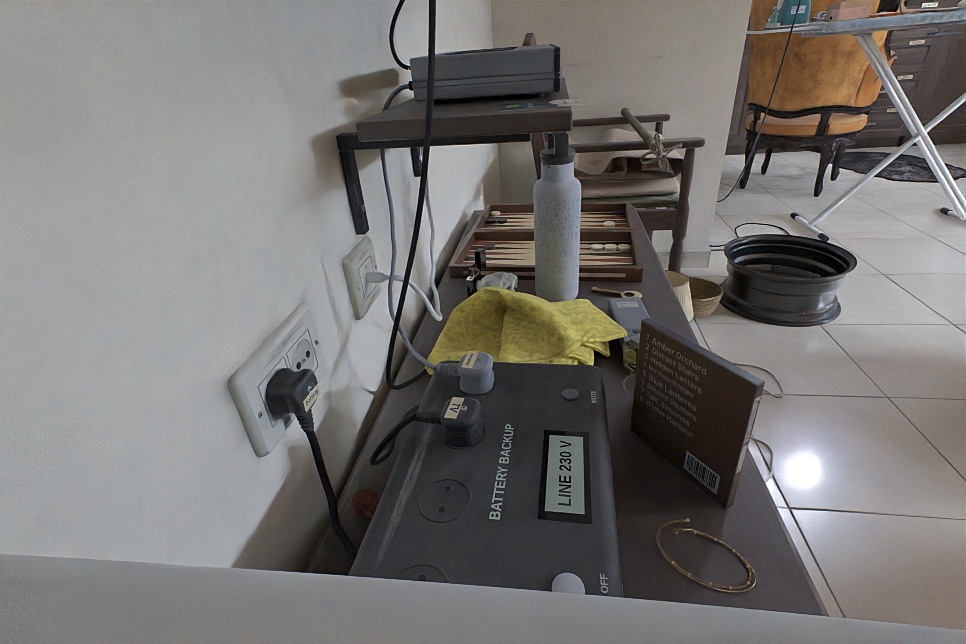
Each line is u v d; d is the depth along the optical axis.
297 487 0.453
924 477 1.138
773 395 1.393
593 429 0.423
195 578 0.060
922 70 3.523
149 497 0.289
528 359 0.626
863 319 1.730
